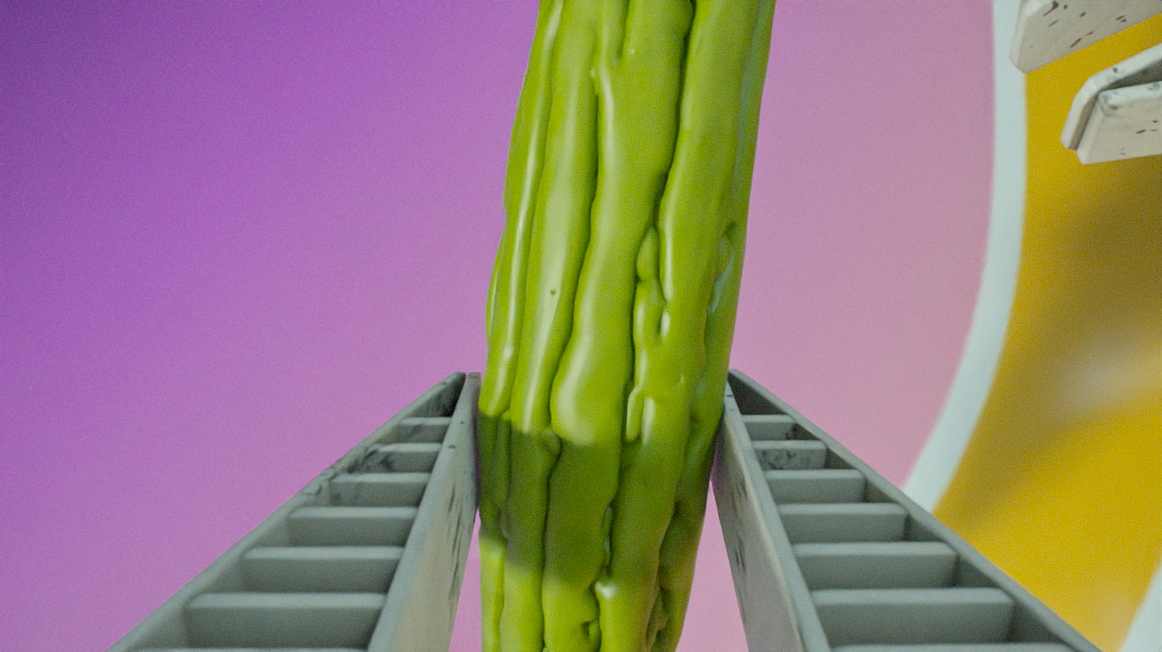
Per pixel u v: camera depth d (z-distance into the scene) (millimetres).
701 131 130
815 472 125
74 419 319
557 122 132
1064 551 283
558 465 139
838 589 107
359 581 107
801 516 115
